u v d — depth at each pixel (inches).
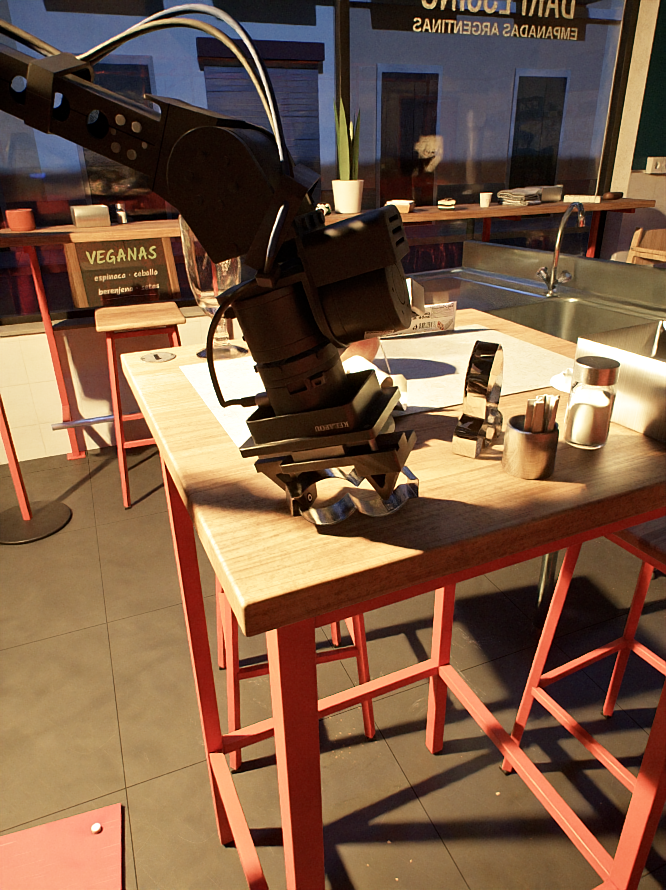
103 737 60.74
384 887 47.96
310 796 21.00
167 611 77.33
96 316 93.55
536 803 53.91
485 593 79.48
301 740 19.72
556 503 19.33
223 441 23.89
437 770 56.93
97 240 93.90
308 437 16.57
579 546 44.93
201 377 30.58
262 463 18.71
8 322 110.93
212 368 17.37
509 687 65.56
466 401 22.07
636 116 138.92
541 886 47.85
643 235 142.72
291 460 17.31
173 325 92.63
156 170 15.07
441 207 116.28
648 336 27.72
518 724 53.64
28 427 114.36
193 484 20.82
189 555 38.83
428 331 37.11
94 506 100.76
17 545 90.99
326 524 18.39
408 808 53.69
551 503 19.34
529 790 55.01
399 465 15.93
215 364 32.43
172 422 25.66
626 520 22.57
